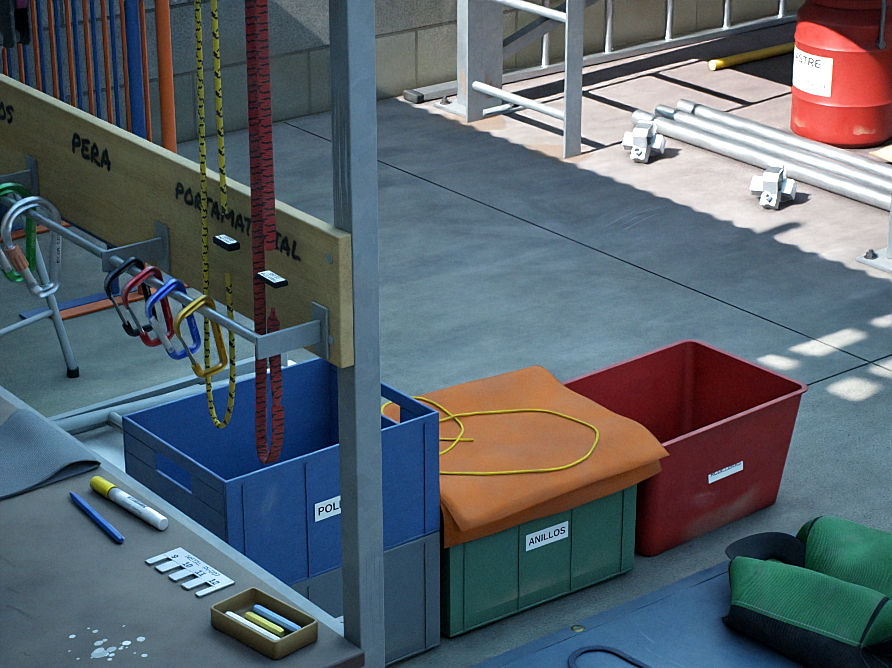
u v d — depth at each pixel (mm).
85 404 4404
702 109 6239
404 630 3429
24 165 2393
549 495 3470
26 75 5068
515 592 3569
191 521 2362
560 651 3486
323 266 1937
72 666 2044
